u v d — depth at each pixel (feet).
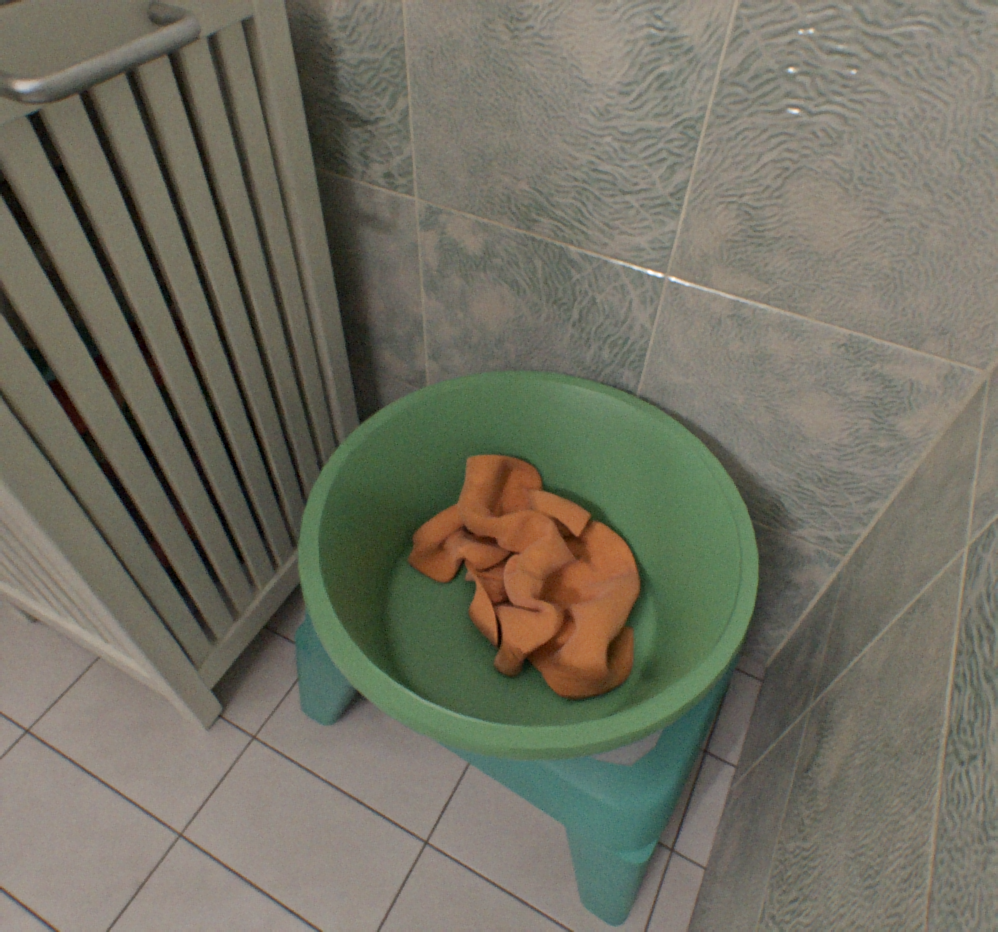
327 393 2.190
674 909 1.972
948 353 1.412
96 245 1.537
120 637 1.788
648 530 1.828
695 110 1.327
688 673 1.298
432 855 2.047
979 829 0.773
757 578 1.432
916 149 1.204
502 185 1.639
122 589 1.660
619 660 1.716
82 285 1.297
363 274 2.071
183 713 2.191
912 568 1.349
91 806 2.116
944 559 1.205
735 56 1.236
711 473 1.608
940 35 1.093
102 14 1.134
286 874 2.009
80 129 1.188
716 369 1.705
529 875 2.018
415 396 1.753
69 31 1.100
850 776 1.210
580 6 1.300
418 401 1.739
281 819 2.101
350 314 2.225
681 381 1.781
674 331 1.688
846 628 1.632
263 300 1.754
